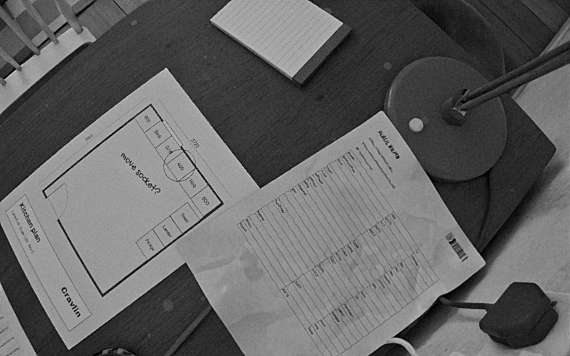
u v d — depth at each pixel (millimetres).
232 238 394
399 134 397
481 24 1098
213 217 400
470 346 282
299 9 450
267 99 431
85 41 816
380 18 455
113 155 419
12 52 1333
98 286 384
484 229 384
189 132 423
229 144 420
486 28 1097
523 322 203
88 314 377
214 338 371
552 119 590
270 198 403
